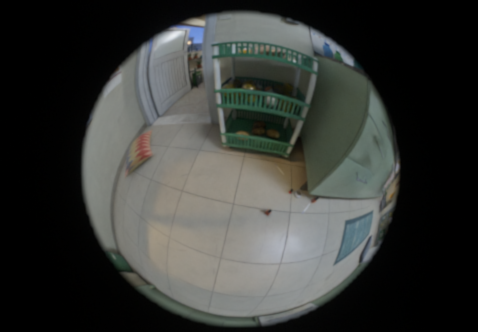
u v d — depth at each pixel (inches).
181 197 25.79
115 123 16.75
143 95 26.79
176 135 37.21
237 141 27.61
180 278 13.36
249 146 28.28
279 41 8.60
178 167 30.18
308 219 22.76
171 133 38.07
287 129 31.44
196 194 26.36
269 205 25.14
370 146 5.78
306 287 9.32
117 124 18.93
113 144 20.11
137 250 13.80
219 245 20.44
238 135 25.74
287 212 24.11
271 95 15.96
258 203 25.44
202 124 39.64
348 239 15.59
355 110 5.84
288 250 19.25
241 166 30.37
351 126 8.18
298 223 22.52
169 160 31.48
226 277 15.87
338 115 11.19
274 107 18.00
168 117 44.73
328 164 15.41
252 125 33.46
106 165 15.83
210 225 22.75
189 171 29.56
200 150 33.20
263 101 21.32
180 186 27.28
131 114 27.73
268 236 21.48
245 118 34.44
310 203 24.84
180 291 8.79
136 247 14.43
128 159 24.62
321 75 11.70
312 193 21.03
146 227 20.14
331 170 14.37
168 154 32.71
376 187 10.45
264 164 30.68
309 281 11.16
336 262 11.64
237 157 31.79
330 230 20.04
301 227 21.92
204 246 20.08
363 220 16.45
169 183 27.59
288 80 21.02
